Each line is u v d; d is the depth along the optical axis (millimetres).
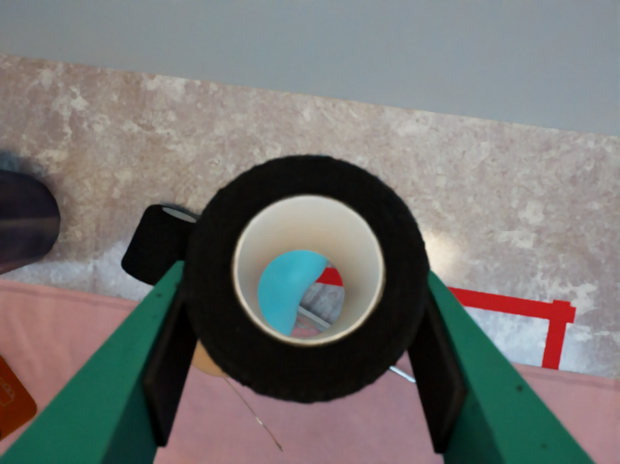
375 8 165
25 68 335
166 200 335
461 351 74
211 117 329
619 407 323
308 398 71
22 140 339
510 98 256
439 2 153
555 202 317
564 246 319
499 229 321
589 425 325
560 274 320
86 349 345
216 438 343
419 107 311
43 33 263
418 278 74
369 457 337
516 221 320
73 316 344
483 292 324
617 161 313
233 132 328
